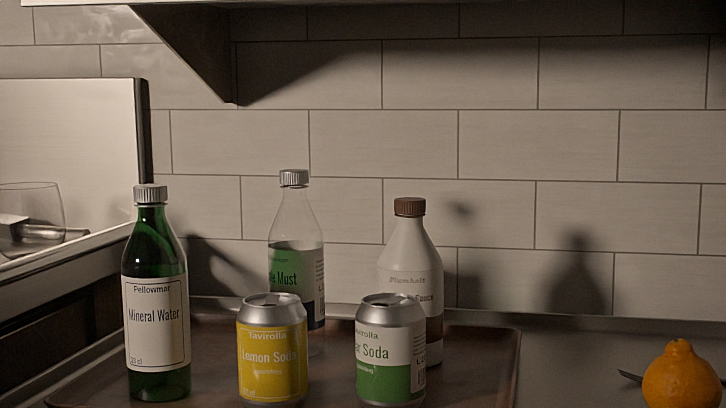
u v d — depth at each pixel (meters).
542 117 1.119
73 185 1.254
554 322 1.106
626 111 1.096
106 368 0.931
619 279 1.133
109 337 1.023
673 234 1.109
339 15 1.153
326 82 1.172
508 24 1.109
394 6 1.136
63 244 1.006
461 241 1.169
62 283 1.045
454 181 1.157
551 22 1.098
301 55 1.173
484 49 1.121
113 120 1.224
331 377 0.926
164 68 1.218
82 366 0.966
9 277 0.892
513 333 1.039
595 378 0.927
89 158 1.241
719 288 1.108
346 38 1.157
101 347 1.006
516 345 0.983
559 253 1.144
